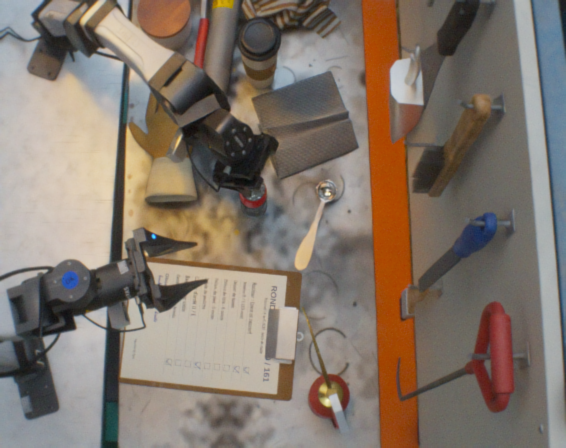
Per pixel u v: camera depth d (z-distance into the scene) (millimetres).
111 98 1748
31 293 1217
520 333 831
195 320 1596
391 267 1612
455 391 1142
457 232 1128
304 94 1703
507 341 789
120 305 1318
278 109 1693
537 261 775
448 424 1188
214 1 1703
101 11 1358
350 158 1677
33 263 1666
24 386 1601
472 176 1036
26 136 1727
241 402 1566
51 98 1746
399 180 1651
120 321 1314
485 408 973
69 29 1399
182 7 1663
